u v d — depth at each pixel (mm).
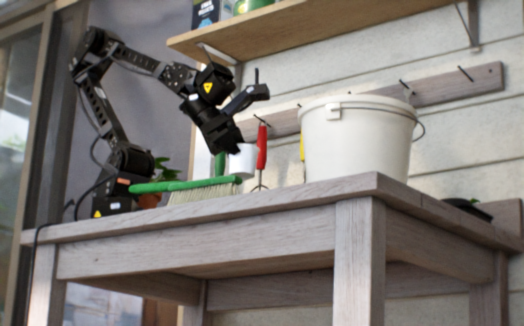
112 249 1811
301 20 2241
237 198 1577
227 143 1723
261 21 2257
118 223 1763
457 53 2076
